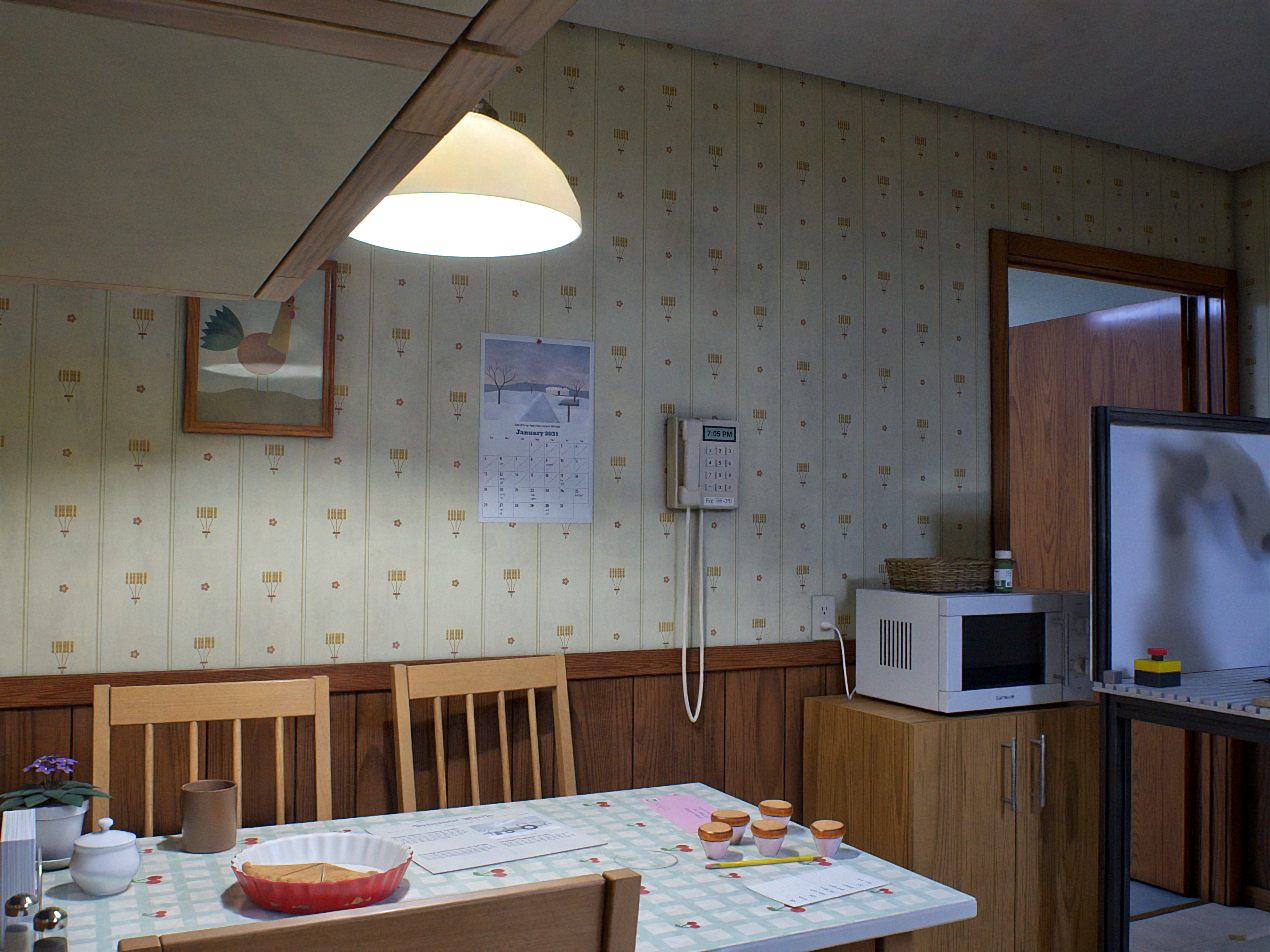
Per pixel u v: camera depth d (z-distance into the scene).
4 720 2.133
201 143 0.364
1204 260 3.688
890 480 3.081
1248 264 3.713
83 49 0.288
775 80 2.962
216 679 2.296
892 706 2.775
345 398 2.444
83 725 2.195
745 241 2.903
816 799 2.851
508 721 2.580
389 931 0.868
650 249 2.782
